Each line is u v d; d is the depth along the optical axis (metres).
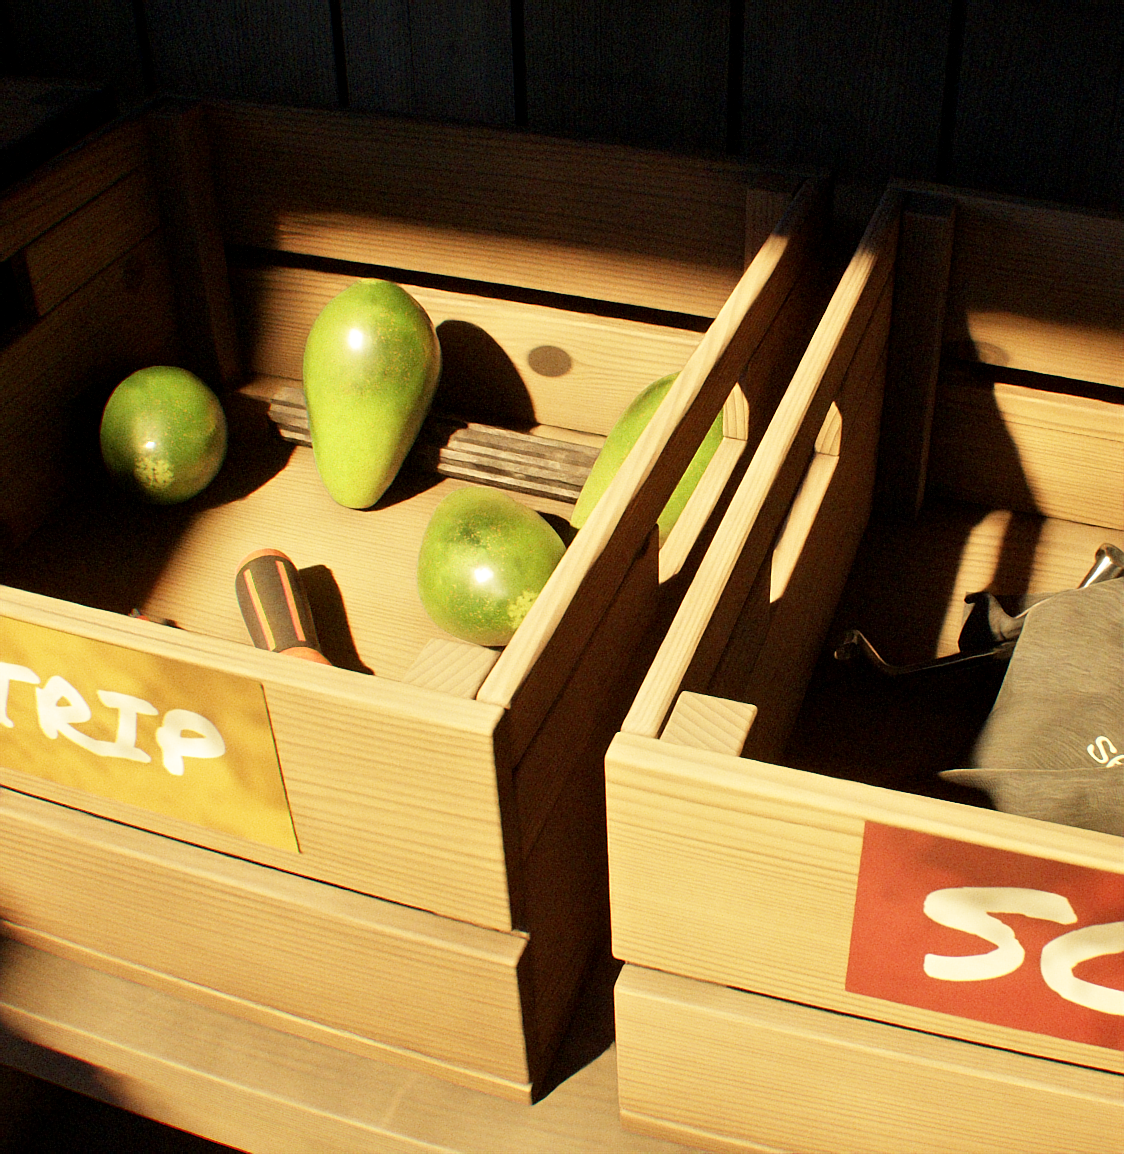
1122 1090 0.472
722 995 0.498
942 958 0.447
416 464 0.839
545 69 1.001
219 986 0.570
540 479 0.821
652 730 0.444
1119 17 0.883
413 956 0.518
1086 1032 0.451
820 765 0.686
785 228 0.705
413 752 0.455
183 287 0.873
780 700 0.649
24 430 0.768
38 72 1.103
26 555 0.783
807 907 0.450
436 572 0.699
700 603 0.489
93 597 0.758
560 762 0.510
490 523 0.701
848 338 0.646
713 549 0.512
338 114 0.806
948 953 0.445
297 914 0.524
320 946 0.532
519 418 0.893
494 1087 0.555
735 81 0.979
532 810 0.490
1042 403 0.797
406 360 0.775
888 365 0.780
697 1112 0.530
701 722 0.449
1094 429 0.797
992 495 0.838
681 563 0.620
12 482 0.767
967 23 0.911
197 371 0.908
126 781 0.507
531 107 1.020
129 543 0.794
